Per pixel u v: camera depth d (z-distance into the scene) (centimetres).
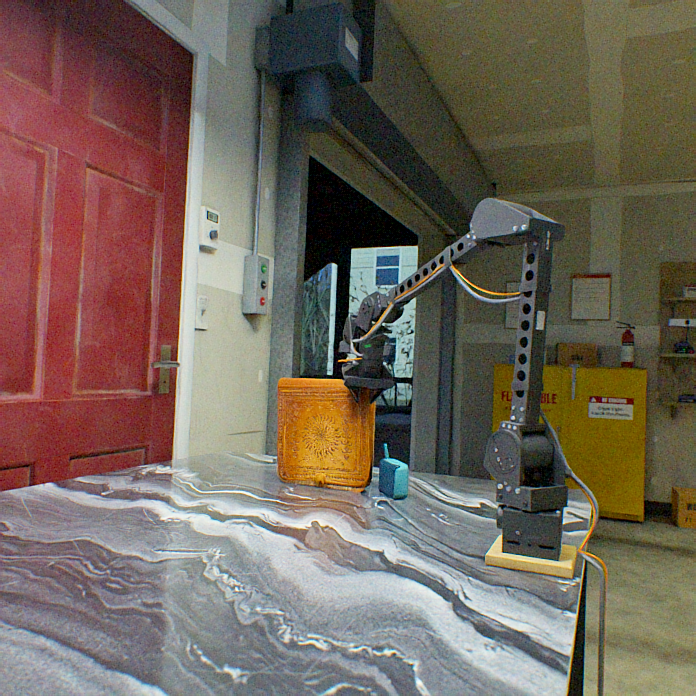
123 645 62.1
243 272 229.5
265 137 241.6
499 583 85.2
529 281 97.9
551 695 55.9
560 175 474.5
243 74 226.3
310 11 223.7
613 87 327.7
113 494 130.9
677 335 469.8
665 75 312.6
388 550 98.6
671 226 476.9
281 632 66.7
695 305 466.0
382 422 542.2
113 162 169.0
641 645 237.2
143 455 184.5
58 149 152.2
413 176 352.0
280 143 251.1
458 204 406.6
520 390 100.4
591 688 202.8
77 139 157.5
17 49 141.5
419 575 87.2
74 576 81.1
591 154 427.2
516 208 103.0
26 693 52.6
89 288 163.1
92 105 163.1
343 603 75.6
